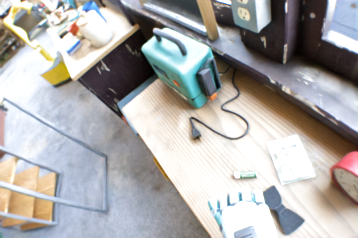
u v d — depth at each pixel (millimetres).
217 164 495
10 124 2807
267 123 501
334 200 364
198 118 585
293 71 456
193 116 596
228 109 563
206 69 475
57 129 1307
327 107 385
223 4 573
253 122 516
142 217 1358
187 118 600
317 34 388
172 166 538
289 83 445
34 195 971
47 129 2325
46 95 2771
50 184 1754
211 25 568
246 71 530
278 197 395
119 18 1196
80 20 992
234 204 317
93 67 1079
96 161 1771
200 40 639
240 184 452
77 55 1152
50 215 1578
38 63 3573
